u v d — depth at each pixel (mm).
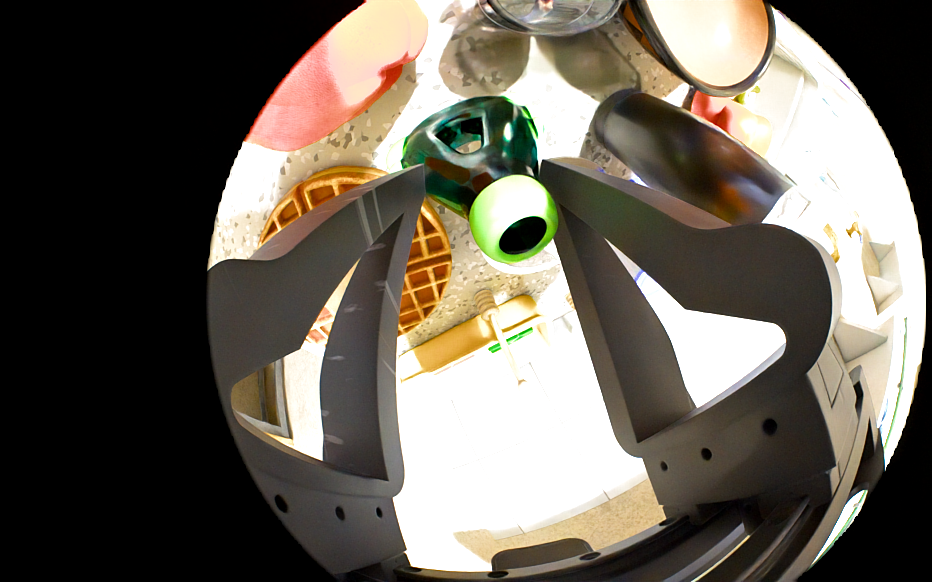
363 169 82
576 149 158
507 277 249
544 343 375
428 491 289
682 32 62
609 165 186
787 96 208
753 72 67
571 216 58
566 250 59
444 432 333
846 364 288
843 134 415
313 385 367
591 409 343
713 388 337
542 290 308
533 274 269
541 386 362
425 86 71
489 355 365
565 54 87
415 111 80
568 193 53
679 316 394
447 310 238
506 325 263
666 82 124
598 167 154
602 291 53
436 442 331
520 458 315
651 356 51
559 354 382
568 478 299
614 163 186
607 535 253
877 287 320
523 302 278
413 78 63
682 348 371
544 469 307
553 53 84
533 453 318
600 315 51
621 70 107
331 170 67
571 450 318
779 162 382
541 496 287
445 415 345
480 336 257
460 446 323
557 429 333
